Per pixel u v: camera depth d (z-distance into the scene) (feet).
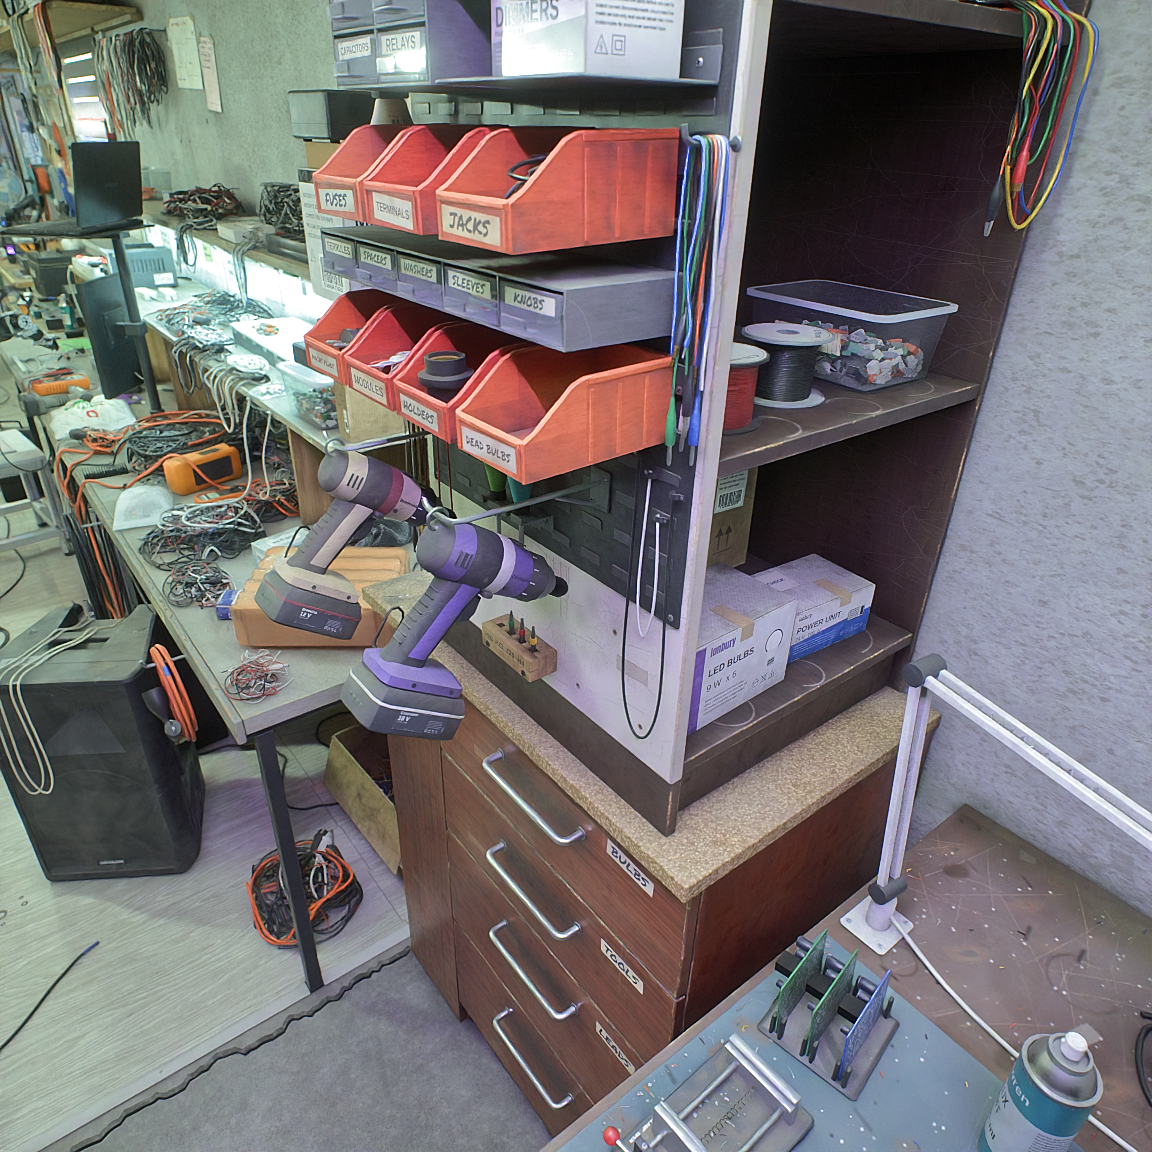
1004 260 3.012
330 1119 5.266
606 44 1.807
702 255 2.013
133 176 8.484
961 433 3.327
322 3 6.574
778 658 3.337
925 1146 2.532
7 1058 5.565
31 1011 5.837
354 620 3.247
